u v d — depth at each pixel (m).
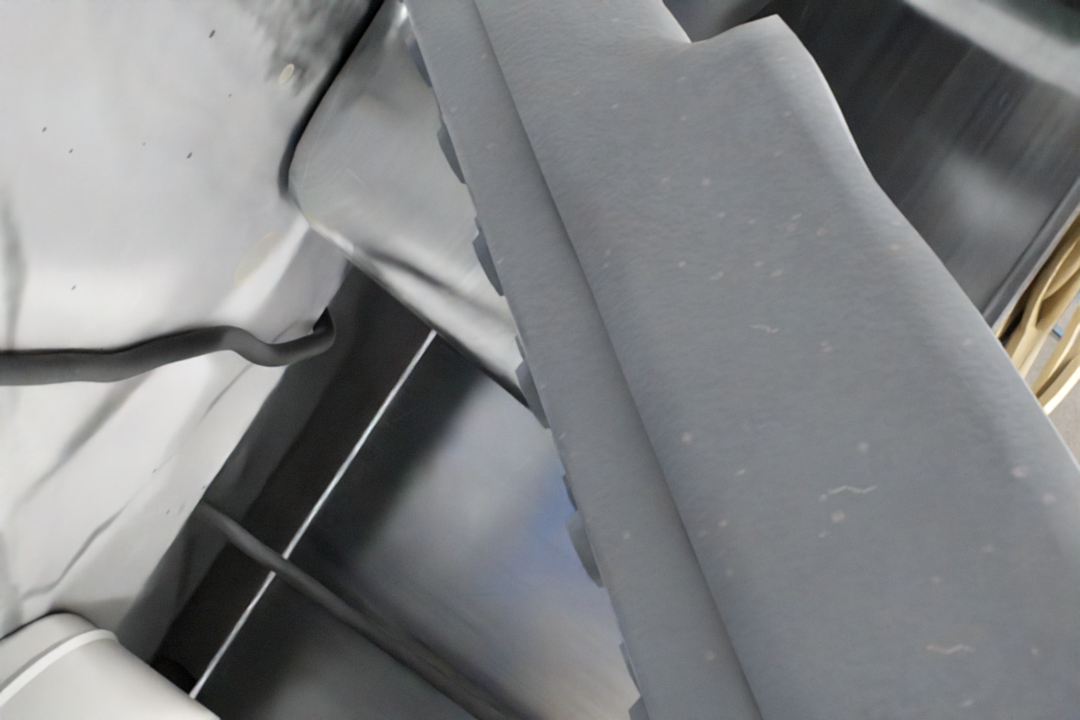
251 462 0.609
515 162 0.076
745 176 0.069
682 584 0.058
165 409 0.438
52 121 0.310
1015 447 0.055
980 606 0.052
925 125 0.357
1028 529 0.053
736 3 0.302
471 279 0.383
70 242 0.343
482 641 0.606
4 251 0.323
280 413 0.604
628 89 0.074
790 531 0.056
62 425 0.391
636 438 0.063
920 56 0.358
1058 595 0.051
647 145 0.072
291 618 0.620
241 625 0.624
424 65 0.087
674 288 0.066
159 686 0.447
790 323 0.062
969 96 0.355
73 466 0.410
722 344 0.063
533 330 0.069
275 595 0.622
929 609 0.053
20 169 0.310
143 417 0.428
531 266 0.071
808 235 0.065
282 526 0.691
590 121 0.074
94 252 0.354
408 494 0.612
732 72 0.073
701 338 0.063
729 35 0.075
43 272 0.340
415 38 0.087
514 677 0.603
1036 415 0.056
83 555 0.450
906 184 0.358
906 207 0.358
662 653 0.056
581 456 0.063
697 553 0.057
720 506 0.058
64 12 0.292
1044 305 0.376
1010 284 0.349
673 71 0.074
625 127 0.073
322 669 0.617
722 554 0.057
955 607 0.052
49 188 0.323
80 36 0.301
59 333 0.362
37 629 0.440
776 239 0.066
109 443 0.420
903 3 0.360
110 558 0.468
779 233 0.066
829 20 0.364
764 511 0.057
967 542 0.054
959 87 0.356
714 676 0.055
